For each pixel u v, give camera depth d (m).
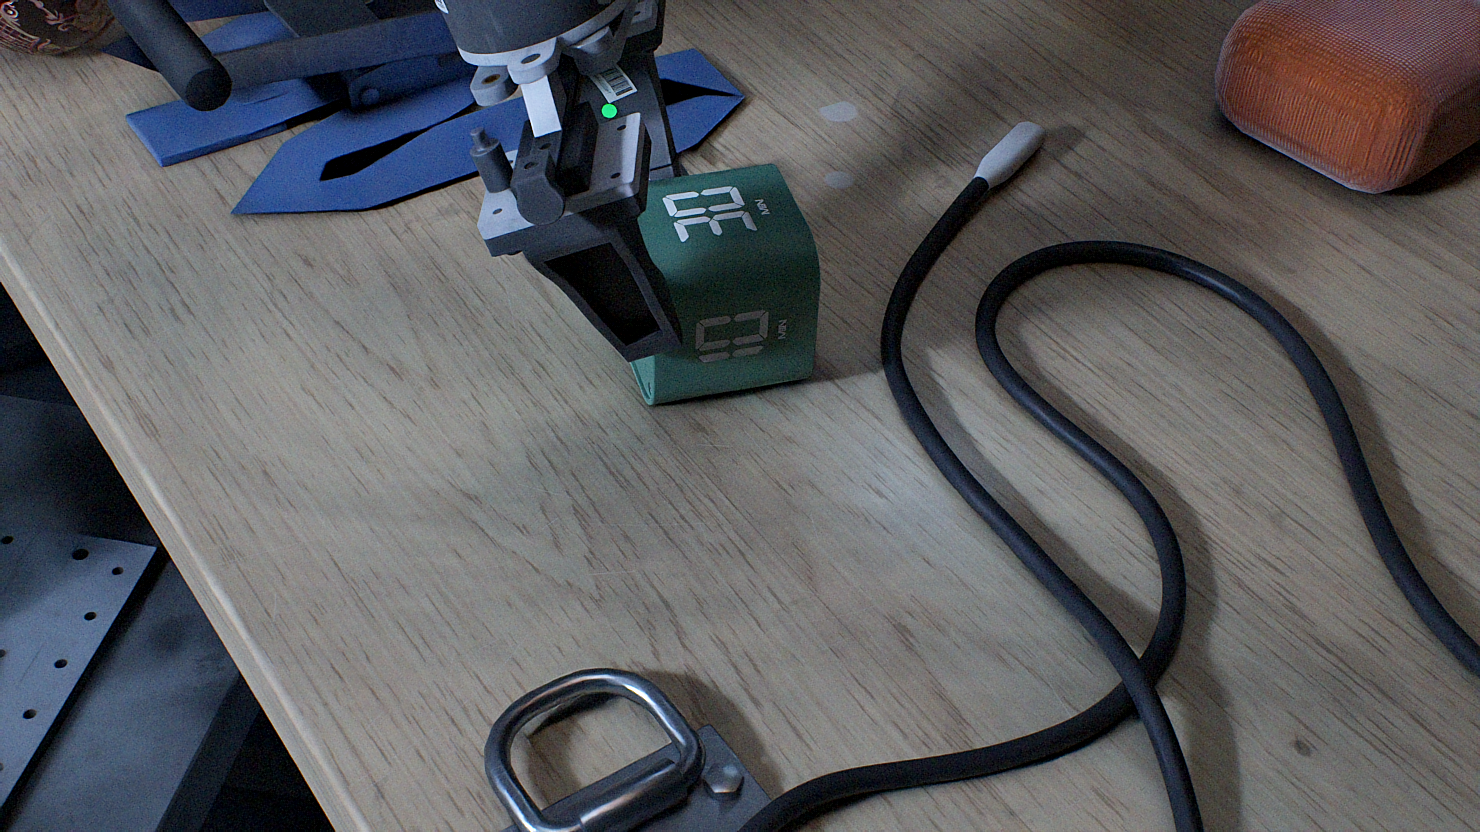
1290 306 0.661
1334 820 0.501
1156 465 0.599
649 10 0.596
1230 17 0.806
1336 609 0.556
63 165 0.702
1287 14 0.704
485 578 0.555
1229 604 0.556
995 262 0.676
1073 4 0.812
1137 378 0.630
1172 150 0.731
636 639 0.539
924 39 0.788
